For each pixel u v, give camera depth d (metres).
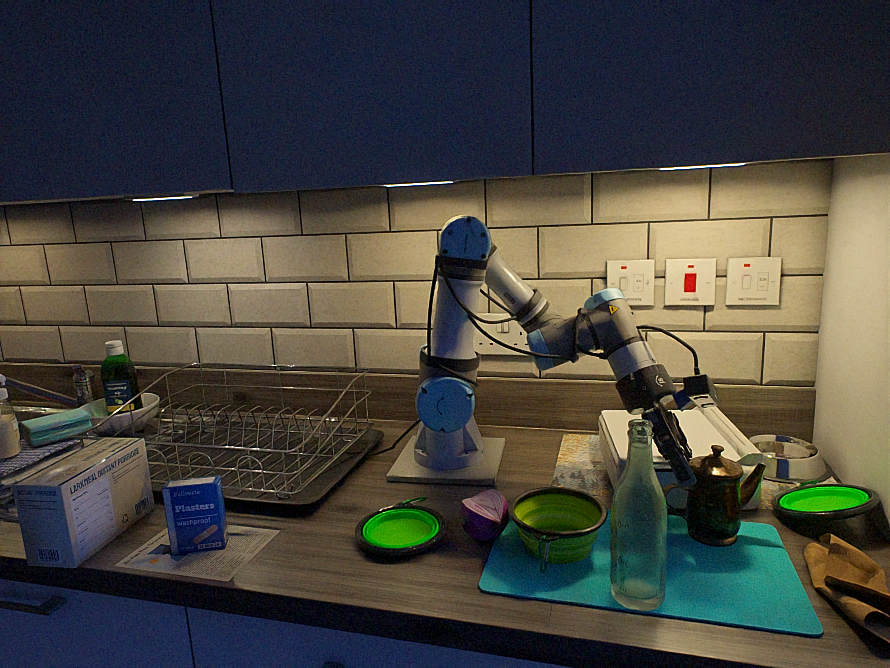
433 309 1.268
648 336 1.166
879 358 0.832
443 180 0.820
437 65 0.791
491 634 0.674
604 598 0.704
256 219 1.335
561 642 0.653
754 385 1.134
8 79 0.975
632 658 0.634
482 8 0.762
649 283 1.132
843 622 0.654
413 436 1.210
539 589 0.726
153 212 1.403
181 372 1.464
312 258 1.318
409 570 0.782
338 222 1.284
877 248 0.843
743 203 1.071
